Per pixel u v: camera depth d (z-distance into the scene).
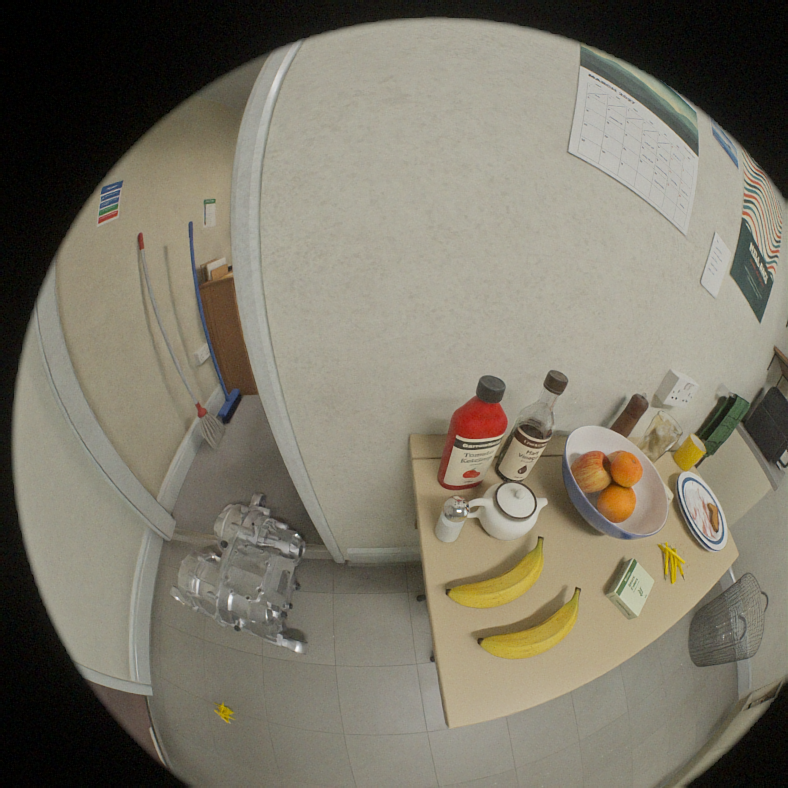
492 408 0.331
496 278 0.321
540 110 0.117
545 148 0.168
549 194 0.224
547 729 0.546
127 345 0.532
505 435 0.560
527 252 0.292
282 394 0.403
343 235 0.250
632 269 0.301
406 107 0.122
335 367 0.392
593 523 0.353
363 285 0.306
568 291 0.338
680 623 0.827
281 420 0.429
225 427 1.381
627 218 0.233
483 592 0.300
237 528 0.752
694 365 0.466
